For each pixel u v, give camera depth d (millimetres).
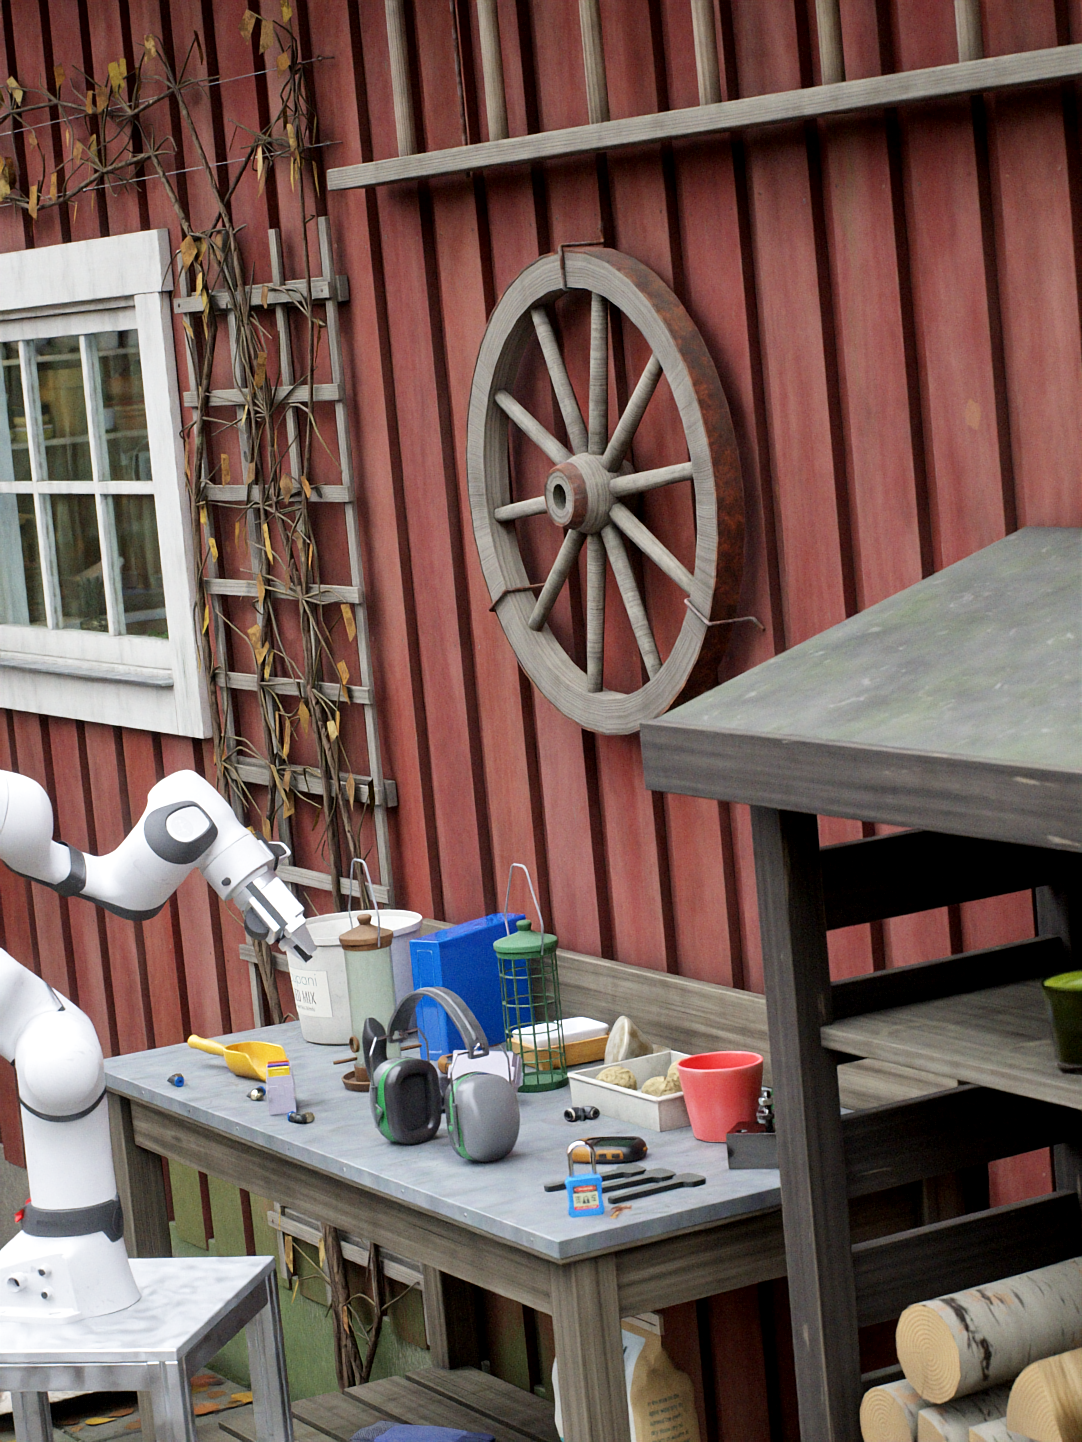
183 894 6299
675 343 4498
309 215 5495
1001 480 4059
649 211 4635
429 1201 4246
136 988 6557
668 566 4610
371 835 5606
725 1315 4858
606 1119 4540
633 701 4715
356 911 5310
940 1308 3704
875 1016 3823
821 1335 3822
